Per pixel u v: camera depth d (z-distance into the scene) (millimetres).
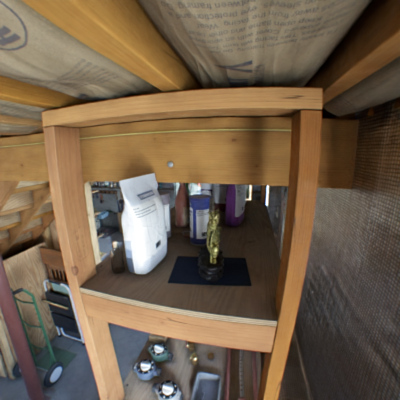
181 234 972
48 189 1702
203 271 632
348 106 443
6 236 1960
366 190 576
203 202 816
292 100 342
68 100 480
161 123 773
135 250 618
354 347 564
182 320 505
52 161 486
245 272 656
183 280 619
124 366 2020
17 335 1452
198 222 832
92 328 616
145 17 235
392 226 455
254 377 859
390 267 453
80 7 143
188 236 937
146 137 798
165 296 547
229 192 1027
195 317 495
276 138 697
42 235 2623
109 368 695
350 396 566
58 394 1730
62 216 517
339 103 459
